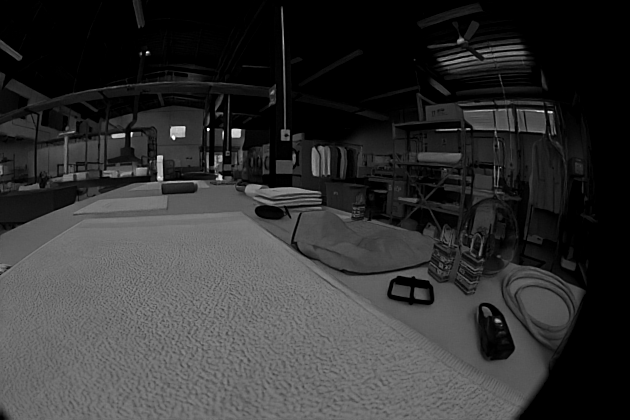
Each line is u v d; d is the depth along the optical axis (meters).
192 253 0.277
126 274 0.201
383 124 7.109
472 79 2.923
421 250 0.262
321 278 0.210
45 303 0.112
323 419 0.062
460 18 1.332
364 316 0.141
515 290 0.103
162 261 0.245
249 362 0.106
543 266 0.840
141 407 0.060
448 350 0.084
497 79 2.266
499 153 3.040
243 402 0.076
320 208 0.610
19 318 0.076
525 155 2.214
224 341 0.124
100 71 8.192
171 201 0.746
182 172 20.432
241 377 0.093
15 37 1.888
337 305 0.161
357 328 0.129
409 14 1.883
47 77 5.764
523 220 2.394
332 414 0.064
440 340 0.097
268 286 0.200
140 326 0.126
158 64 10.019
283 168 2.454
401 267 0.224
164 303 0.161
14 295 0.097
